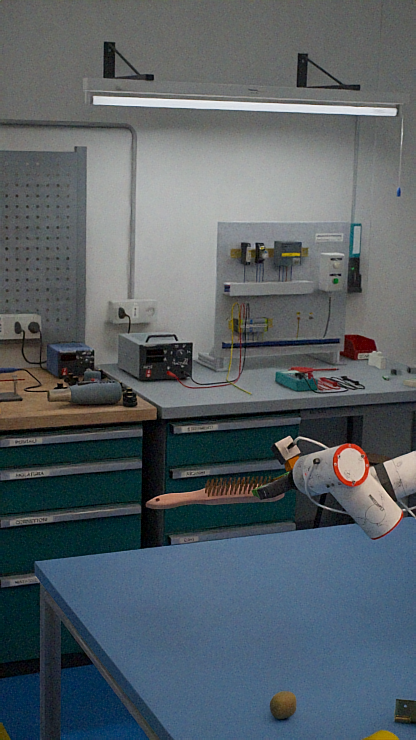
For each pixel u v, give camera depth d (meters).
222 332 4.464
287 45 4.634
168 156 4.530
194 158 4.573
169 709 2.102
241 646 2.369
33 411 3.757
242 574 2.757
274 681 2.222
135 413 3.831
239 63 4.570
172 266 4.624
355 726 2.060
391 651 2.366
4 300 4.311
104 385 3.851
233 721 2.066
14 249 4.289
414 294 5.088
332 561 2.858
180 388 4.157
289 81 4.667
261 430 4.073
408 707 2.066
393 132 4.895
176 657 2.311
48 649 2.803
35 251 4.321
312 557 2.881
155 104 4.042
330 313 4.632
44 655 2.802
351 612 2.555
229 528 4.098
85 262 4.419
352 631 2.457
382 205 4.941
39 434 3.758
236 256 4.420
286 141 4.712
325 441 5.054
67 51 4.300
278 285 4.451
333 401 4.117
